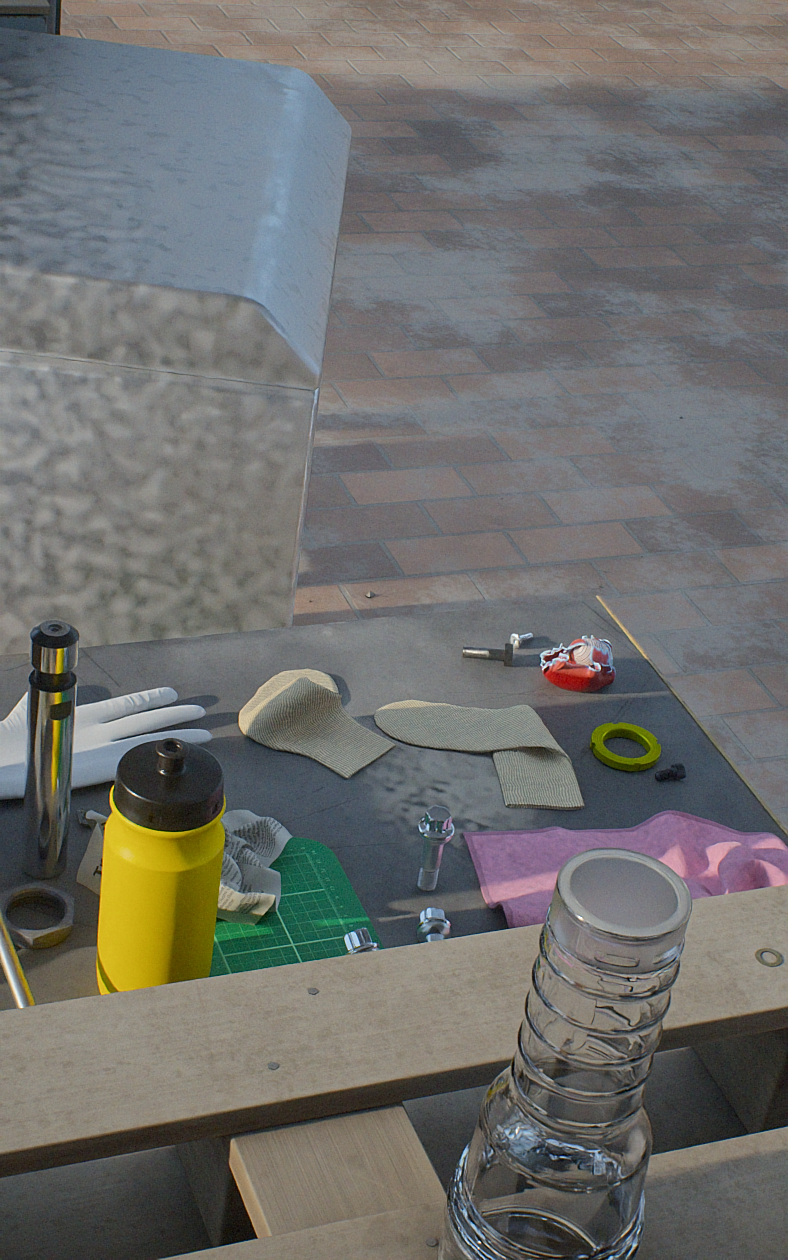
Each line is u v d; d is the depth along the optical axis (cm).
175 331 200.7
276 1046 112.2
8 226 205.8
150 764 125.1
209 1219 115.5
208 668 167.0
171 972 129.5
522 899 146.3
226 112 241.5
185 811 123.0
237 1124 108.7
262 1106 108.6
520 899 146.4
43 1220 115.9
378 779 157.4
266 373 202.9
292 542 211.8
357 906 144.5
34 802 139.4
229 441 205.5
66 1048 110.0
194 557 213.1
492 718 165.2
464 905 146.4
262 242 211.1
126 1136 106.1
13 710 156.9
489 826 154.4
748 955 123.6
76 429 205.3
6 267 197.9
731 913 126.7
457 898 146.9
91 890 142.6
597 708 169.3
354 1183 107.4
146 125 234.5
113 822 126.7
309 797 154.5
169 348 201.7
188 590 215.3
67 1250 114.4
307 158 238.5
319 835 150.9
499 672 171.9
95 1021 112.0
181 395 202.9
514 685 170.6
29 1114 105.8
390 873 148.3
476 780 158.8
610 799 159.1
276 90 250.3
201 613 216.8
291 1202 105.8
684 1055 133.7
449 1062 112.8
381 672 169.7
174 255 205.0
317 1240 101.4
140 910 126.5
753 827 158.5
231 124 238.4
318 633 173.4
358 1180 107.6
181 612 216.8
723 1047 130.2
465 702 167.6
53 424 205.0
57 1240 114.9
